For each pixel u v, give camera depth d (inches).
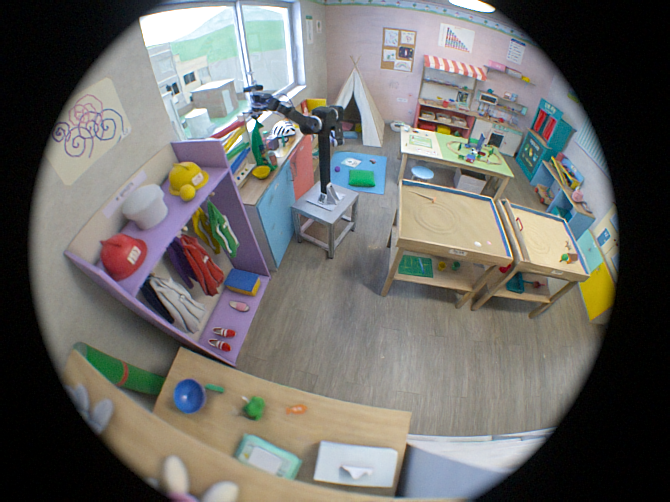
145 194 31.33
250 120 78.02
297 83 110.28
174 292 38.32
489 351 59.00
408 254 68.80
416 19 98.19
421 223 54.69
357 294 74.63
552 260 45.79
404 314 69.44
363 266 81.46
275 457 20.93
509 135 125.29
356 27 112.42
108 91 23.89
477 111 132.08
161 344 48.05
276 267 78.53
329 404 27.20
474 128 132.15
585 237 65.79
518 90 108.14
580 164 79.40
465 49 102.91
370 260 82.99
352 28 113.51
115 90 25.13
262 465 20.18
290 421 25.78
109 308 33.20
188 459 10.02
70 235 24.24
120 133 29.56
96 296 30.21
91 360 21.51
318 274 79.95
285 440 24.12
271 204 64.59
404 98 143.92
